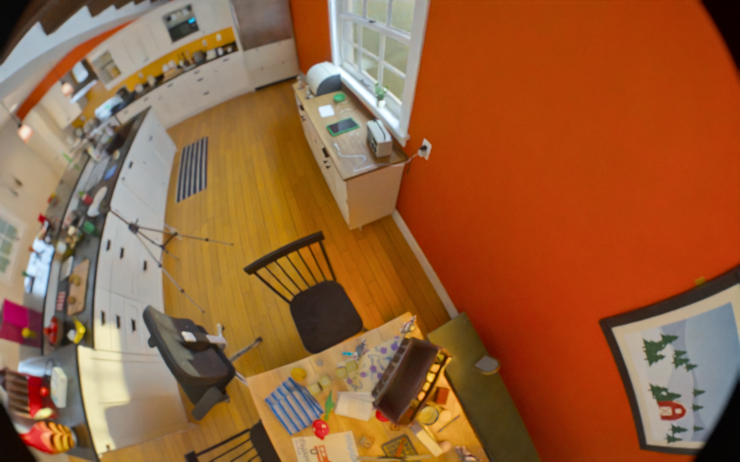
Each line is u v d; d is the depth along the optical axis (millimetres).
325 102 1752
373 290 1775
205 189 2292
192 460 444
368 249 1954
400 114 1254
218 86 3019
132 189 1492
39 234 719
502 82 579
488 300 1132
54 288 661
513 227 807
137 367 893
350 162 1377
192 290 1697
